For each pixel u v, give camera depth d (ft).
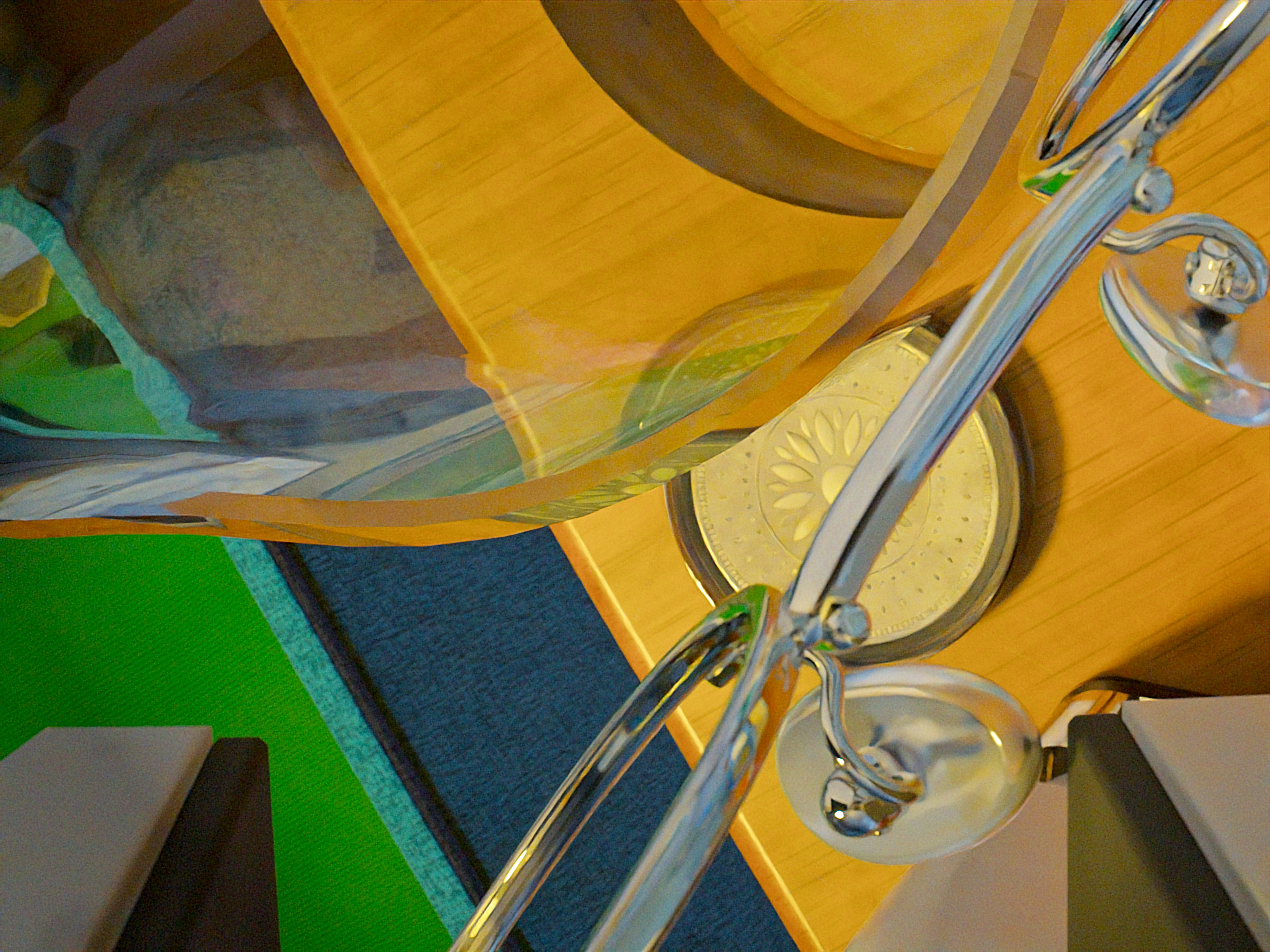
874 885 1.161
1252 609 1.103
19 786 0.298
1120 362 1.107
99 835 0.280
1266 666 1.104
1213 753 0.310
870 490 0.289
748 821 1.174
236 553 1.832
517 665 2.022
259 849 0.314
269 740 2.177
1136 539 1.113
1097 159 0.301
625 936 0.249
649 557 1.173
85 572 2.163
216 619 2.170
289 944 2.198
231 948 0.290
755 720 0.267
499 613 2.039
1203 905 0.268
